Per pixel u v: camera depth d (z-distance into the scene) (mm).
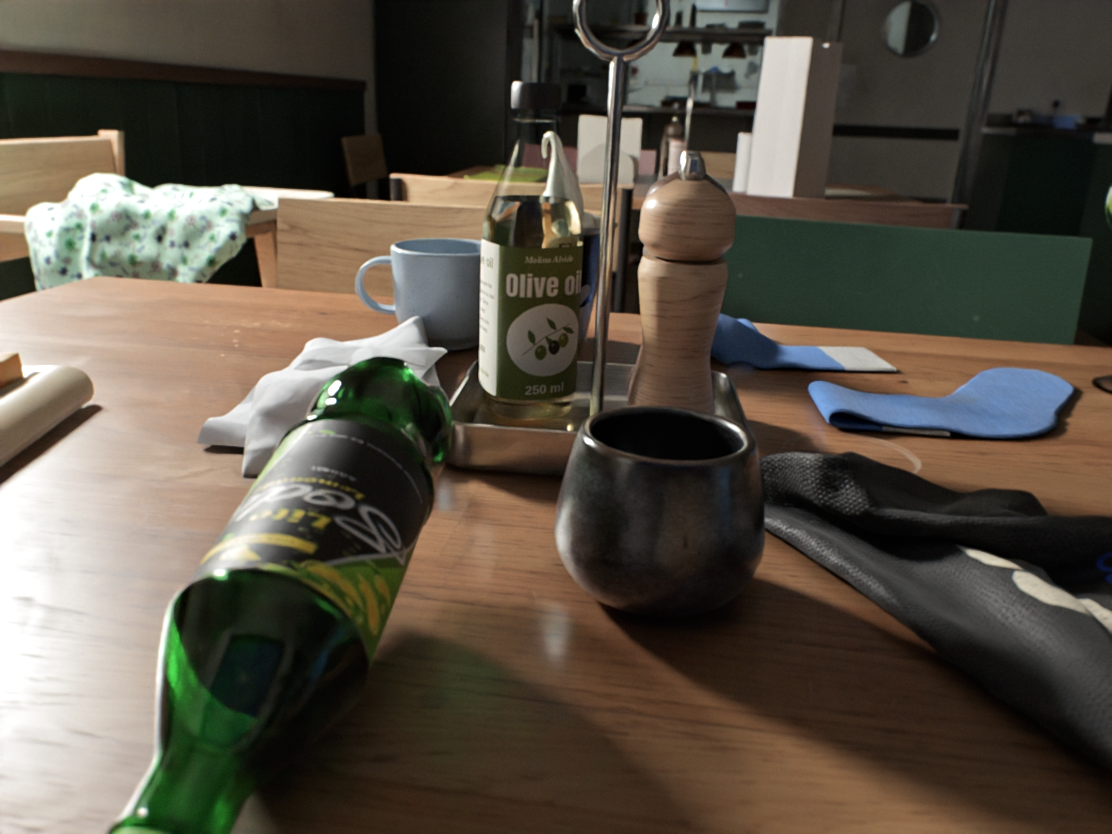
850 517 403
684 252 449
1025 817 261
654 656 330
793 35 6004
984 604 348
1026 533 372
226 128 2490
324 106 3157
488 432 476
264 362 670
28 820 245
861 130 6170
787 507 438
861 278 1234
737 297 1266
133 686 302
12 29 1685
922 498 467
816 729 294
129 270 1310
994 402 631
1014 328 1185
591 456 339
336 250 1273
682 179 457
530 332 528
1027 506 436
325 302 871
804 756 282
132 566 377
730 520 330
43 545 392
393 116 3692
